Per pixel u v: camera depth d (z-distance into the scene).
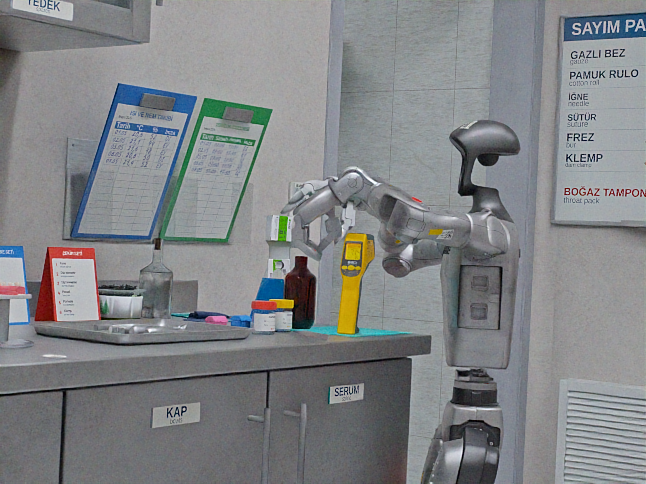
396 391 2.452
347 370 2.317
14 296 1.866
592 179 4.088
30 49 2.387
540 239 4.178
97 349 1.884
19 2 2.001
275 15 3.041
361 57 4.640
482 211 2.468
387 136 4.566
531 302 4.167
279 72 3.062
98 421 1.822
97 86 2.589
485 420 2.474
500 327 2.444
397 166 4.538
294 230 2.385
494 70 4.190
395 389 2.449
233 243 2.951
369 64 4.619
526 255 4.112
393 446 2.451
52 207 2.506
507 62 4.163
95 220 2.513
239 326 2.399
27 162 2.450
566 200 4.139
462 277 2.451
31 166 2.459
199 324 2.264
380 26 4.595
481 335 2.449
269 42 3.027
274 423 2.150
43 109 2.477
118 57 2.633
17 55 2.420
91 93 2.576
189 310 2.806
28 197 2.456
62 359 1.725
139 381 1.912
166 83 2.750
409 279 4.498
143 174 2.622
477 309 2.456
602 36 4.080
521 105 4.130
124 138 2.539
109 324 2.187
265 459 2.067
